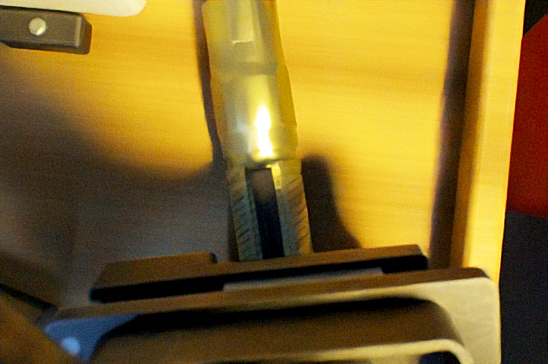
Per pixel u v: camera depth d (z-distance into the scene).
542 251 0.996
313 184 0.233
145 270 0.173
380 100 0.233
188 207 0.234
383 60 0.233
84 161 0.236
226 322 0.148
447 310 0.148
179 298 0.154
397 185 0.232
